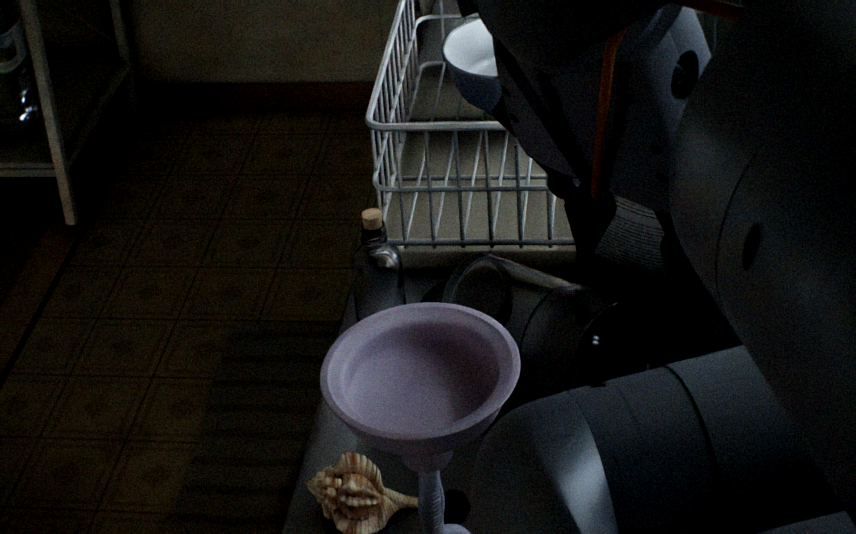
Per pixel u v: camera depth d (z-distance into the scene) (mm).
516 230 1264
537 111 682
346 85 3198
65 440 2439
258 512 2259
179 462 2373
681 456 551
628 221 1073
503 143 1379
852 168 346
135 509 2295
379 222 1109
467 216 1247
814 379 341
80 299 2754
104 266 2834
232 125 3224
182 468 2362
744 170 371
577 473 537
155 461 2380
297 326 2614
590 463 545
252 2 3142
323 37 3159
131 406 2495
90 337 2658
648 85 639
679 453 551
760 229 364
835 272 337
